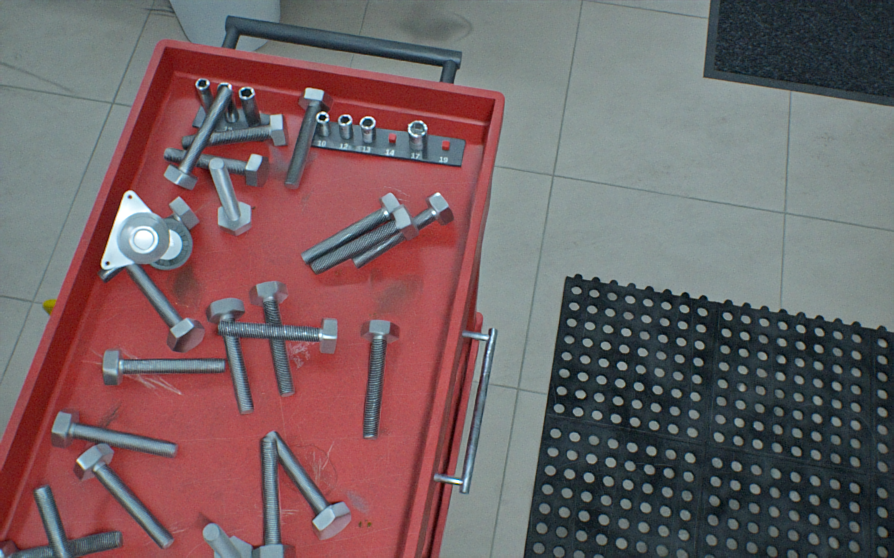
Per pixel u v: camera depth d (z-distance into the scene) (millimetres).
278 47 2420
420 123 1314
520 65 2402
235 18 1391
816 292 2148
